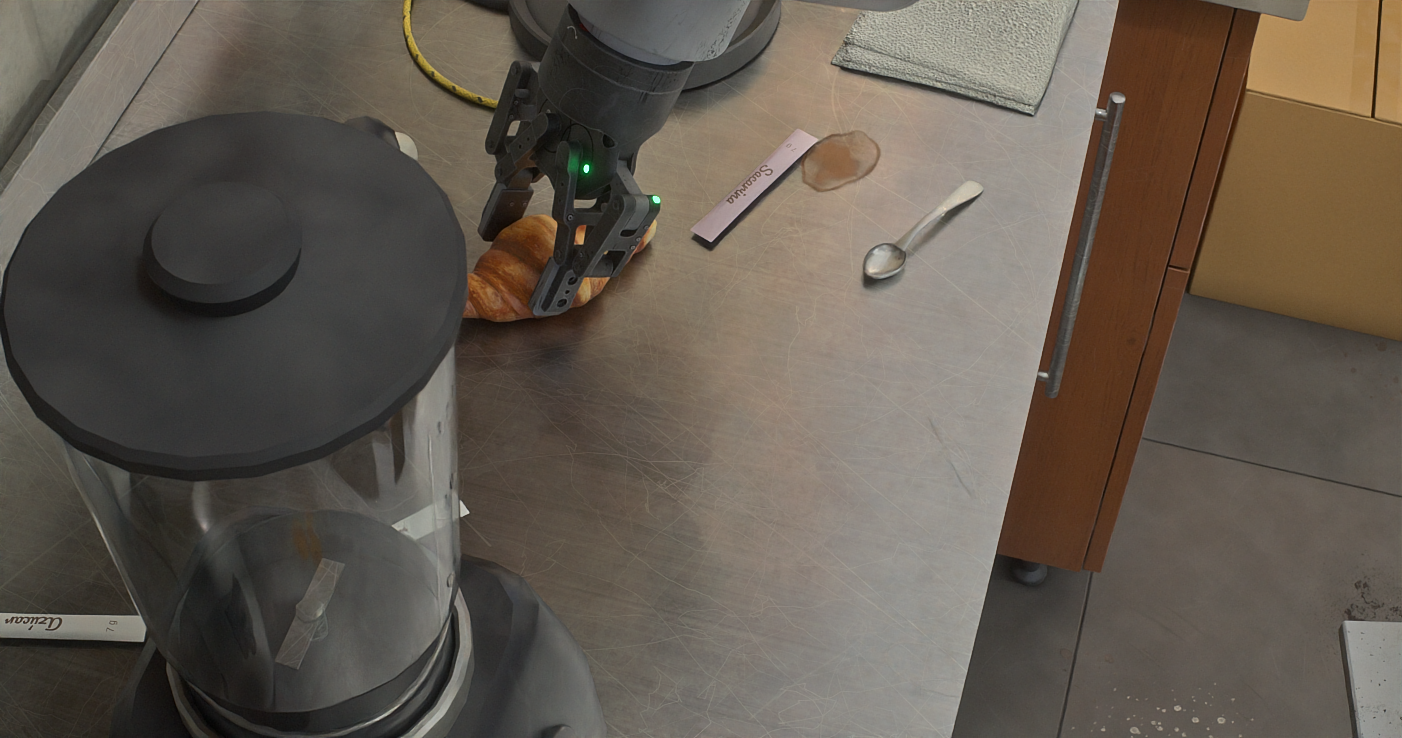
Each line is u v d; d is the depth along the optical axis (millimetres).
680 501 1096
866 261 1203
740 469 1111
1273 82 2146
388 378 629
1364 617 2112
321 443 616
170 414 617
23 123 1209
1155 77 1543
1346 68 2164
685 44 1042
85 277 651
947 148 1271
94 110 1238
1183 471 2232
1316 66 2165
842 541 1082
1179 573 2146
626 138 1085
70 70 1218
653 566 1069
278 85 1297
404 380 630
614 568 1068
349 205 674
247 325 638
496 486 1100
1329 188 2211
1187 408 2288
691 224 1225
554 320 1175
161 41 1308
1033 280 1202
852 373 1155
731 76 1308
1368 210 2218
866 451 1120
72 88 1207
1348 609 2118
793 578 1066
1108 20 1352
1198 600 2124
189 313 637
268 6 1346
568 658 904
